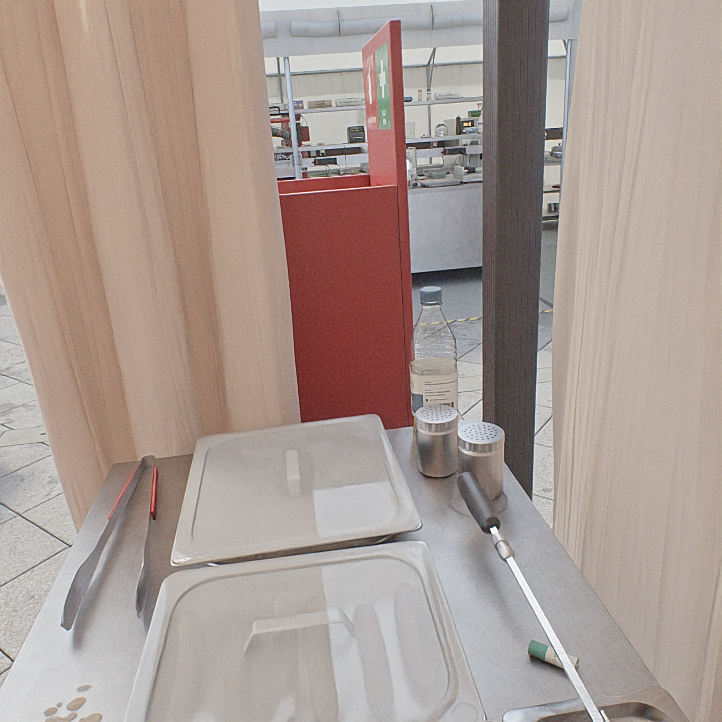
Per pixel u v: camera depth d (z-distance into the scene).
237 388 1.253
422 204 5.371
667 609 0.943
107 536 0.873
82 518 1.283
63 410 1.186
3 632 1.950
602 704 0.563
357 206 1.342
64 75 1.110
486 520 0.751
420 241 5.483
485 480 0.894
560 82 8.132
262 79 1.042
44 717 0.614
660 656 0.981
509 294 1.177
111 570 0.820
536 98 1.058
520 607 0.707
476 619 0.695
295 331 1.422
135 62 1.003
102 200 1.061
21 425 3.428
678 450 0.851
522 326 1.204
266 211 1.096
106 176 1.036
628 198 0.857
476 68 7.935
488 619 0.694
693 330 0.787
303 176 6.877
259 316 1.165
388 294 1.420
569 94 4.192
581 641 0.656
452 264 5.591
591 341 1.032
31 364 1.152
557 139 8.325
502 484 0.917
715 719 0.913
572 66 4.131
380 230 1.367
